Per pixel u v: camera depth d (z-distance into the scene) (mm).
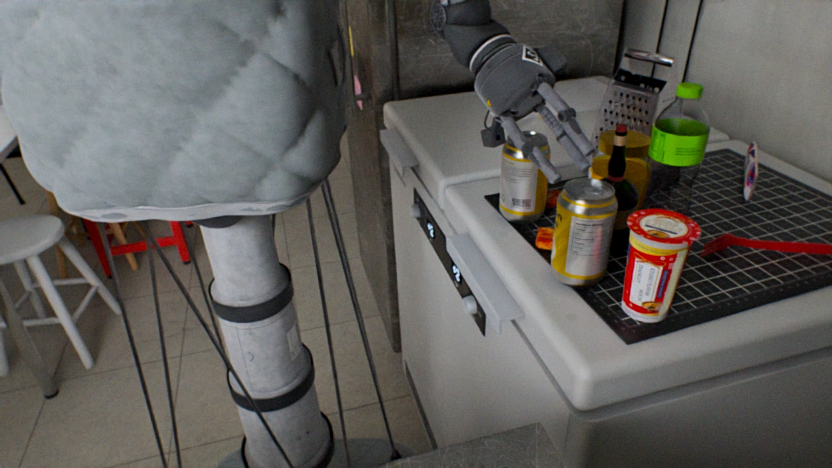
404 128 1158
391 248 1583
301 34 539
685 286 659
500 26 687
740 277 670
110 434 1612
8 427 1648
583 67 1463
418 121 1183
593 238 617
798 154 1070
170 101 533
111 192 582
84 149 558
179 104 537
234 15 497
